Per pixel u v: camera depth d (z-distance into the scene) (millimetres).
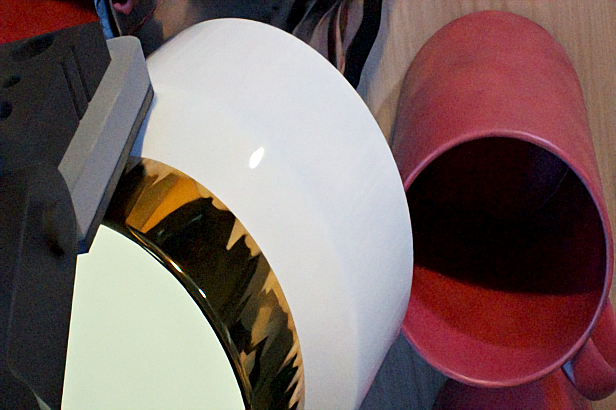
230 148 154
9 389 104
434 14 433
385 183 172
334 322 157
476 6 429
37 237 115
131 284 145
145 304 145
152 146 157
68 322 120
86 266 147
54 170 121
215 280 143
